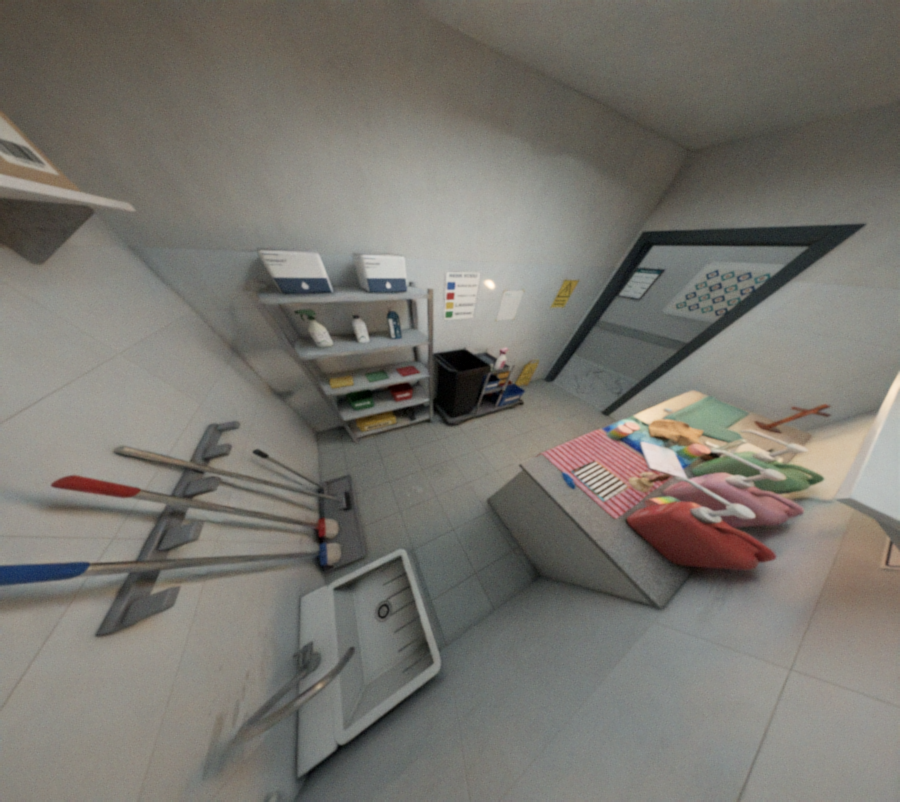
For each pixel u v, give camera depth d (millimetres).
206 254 872
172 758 401
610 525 751
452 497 1575
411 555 1257
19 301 447
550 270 1654
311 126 738
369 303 1293
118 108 593
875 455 408
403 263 989
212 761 451
